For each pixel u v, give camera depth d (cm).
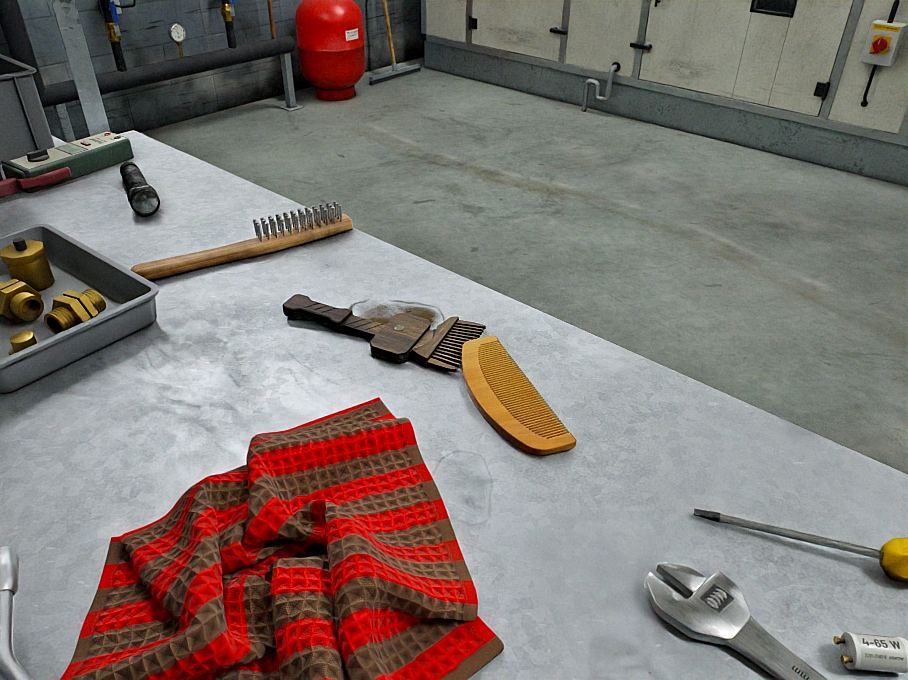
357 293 79.3
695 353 214.4
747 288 245.9
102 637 43.8
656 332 223.4
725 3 336.0
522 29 414.9
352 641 40.6
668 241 274.3
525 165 337.0
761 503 54.6
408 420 59.3
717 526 52.7
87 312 70.9
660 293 242.7
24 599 47.2
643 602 47.4
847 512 53.9
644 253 266.1
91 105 118.5
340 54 396.5
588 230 281.4
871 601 47.6
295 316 74.0
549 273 253.2
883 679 43.2
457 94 429.8
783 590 48.3
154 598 45.0
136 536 50.0
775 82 336.3
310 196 305.8
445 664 43.4
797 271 255.9
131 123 364.6
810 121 333.0
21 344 66.8
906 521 53.3
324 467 55.5
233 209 96.9
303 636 41.2
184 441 59.7
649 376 67.4
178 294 78.8
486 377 65.4
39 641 44.7
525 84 432.2
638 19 366.9
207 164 110.1
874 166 325.6
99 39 337.5
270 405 63.5
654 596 46.5
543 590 48.1
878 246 272.3
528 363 68.9
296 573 45.0
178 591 43.6
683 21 352.3
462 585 47.0
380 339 69.6
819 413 192.3
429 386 65.9
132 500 54.3
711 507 54.2
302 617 42.3
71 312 69.8
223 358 69.2
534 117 395.4
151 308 72.4
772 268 257.6
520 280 249.0
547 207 298.7
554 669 43.5
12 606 42.8
